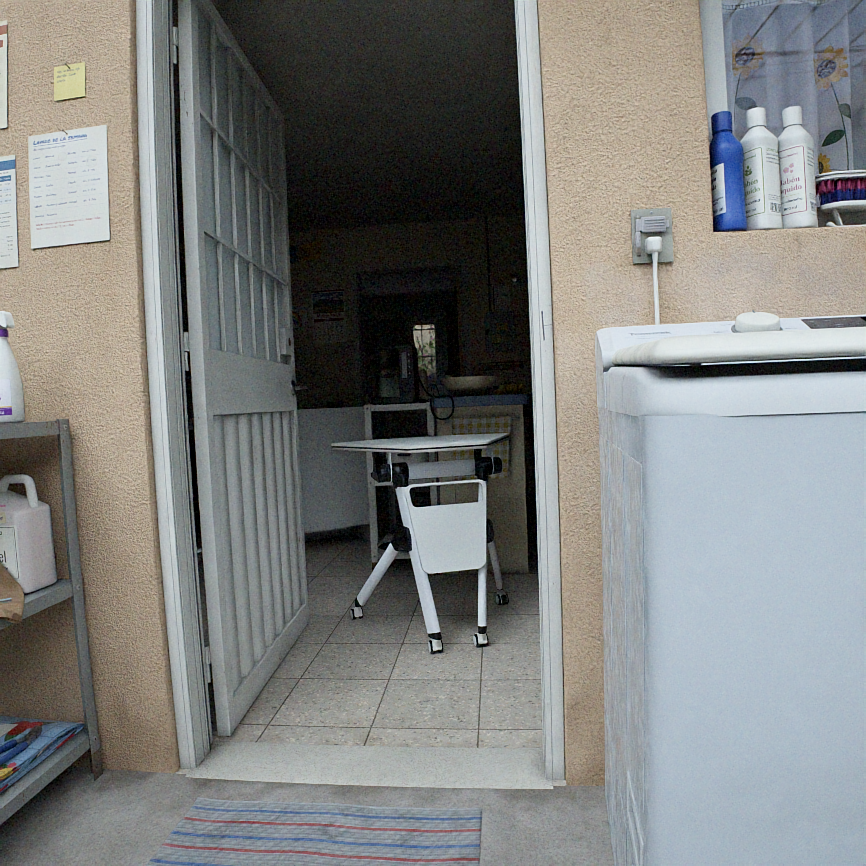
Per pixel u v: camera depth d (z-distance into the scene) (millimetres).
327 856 1169
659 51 1261
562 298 1311
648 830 672
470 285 5180
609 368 1078
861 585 592
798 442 596
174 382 1480
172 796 1374
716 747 627
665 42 1259
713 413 610
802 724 609
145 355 1432
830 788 607
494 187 4403
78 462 1448
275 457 2220
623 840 908
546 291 1334
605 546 1156
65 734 1418
